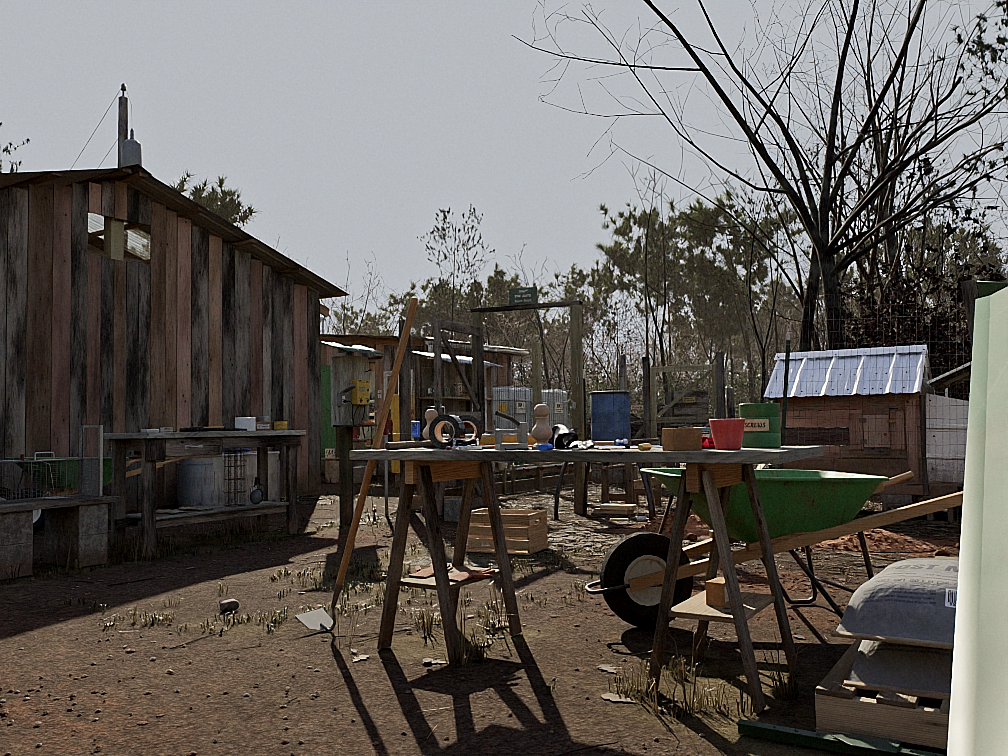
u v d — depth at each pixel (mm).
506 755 2160
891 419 7143
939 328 12187
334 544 6152
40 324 7930
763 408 2735
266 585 4586
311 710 2532
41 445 7890
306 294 10848
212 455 6113
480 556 5451
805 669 2868
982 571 187
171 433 5798
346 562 3460
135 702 2634
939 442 6973
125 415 8636
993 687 160
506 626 3555
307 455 10744
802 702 2536
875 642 2364
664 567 3505
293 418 10568
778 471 3943
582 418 8025
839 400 7392
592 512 7707
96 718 2476
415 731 2344
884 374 7298
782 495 3311
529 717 2438
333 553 5708
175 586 4591
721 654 3070
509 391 14245
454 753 2179
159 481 8927
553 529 6784
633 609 3458
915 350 7413
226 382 9719
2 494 7301
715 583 2685
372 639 3378
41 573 5106
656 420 13152
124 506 5926
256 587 4532
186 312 9301
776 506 3326
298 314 10715
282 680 2847
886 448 7152
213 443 6126
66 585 4677
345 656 3126
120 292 8639
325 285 10947
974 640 172
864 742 2100
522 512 5853
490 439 3474
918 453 7040
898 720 2164
